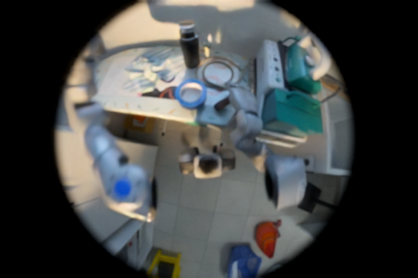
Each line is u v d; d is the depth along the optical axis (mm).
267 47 317
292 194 126
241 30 389
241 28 379
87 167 365
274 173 144
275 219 1104
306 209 1086
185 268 989
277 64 301
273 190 136
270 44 318
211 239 1077
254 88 416
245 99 269
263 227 1011
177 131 1283
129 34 443
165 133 1280
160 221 1113
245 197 1162
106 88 422
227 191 1176
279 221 1061
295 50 253
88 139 136
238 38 437
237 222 1112
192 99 405
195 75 412
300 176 131
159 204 1148
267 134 373
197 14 344
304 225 1023
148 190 140
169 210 1138
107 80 430
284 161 153
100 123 171
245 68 418
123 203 113
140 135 1277
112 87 421
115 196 113
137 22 373
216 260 1017
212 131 1283
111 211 514
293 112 264
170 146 1256
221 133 1279
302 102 270
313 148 441
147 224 1074
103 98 414
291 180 128
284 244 1027
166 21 383
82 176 336
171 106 402
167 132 1282
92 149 130
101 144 141
